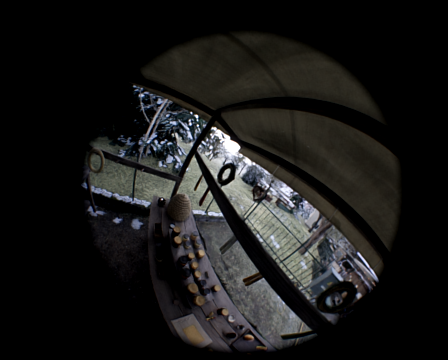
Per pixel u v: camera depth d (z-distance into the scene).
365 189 0.226
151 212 0.774
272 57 0.101
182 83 0.382
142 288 0.351
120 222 0.690
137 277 0.412
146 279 0.493
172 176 1.002
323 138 0.318
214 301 0.457
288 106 0.305
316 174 0.562
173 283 0.409
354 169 0.250
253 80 0.263
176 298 0.315
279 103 0.322
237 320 0.344
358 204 0.309
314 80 0.118
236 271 1.594
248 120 0.720
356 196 0.305
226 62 0.169
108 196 0.568
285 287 0.189
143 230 0.999
